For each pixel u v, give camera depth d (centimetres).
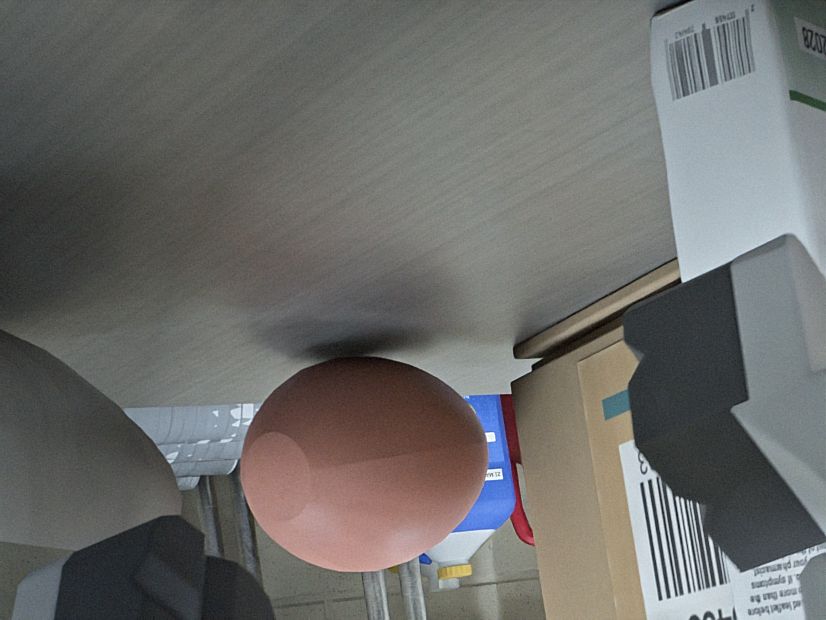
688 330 14.4
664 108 29.5
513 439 251.2
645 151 37.4
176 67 28.8
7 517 34.5
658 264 47.7
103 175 33.4
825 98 29.3
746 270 14.5
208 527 251.2
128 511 40.2
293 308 46.0
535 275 46.7
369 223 39.4
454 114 33.2
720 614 46.6
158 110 30.5
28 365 37.8
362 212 38.5
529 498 55.2
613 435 50.4
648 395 14.2
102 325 44.6
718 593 46.6
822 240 28.4
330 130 32.9
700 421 13.8
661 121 29.5
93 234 36.9
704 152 29.1
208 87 29.9
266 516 50.5
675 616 48.5
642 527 49.5
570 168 37.7
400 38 29.1
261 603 17.2
